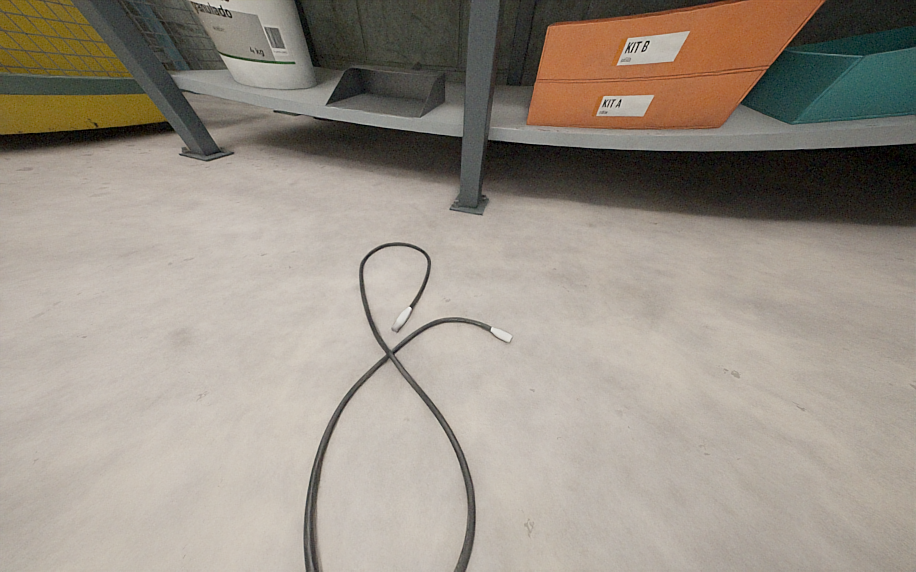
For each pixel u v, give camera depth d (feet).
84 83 2.618
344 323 1.329
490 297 1.476
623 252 1.794
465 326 1.326
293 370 1.147
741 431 1.030
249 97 2.384
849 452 1.018
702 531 0.840
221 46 2.395
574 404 1.059
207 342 1.250
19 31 2.521
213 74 2.729
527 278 1.596
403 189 2.476
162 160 2.683
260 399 1.062
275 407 1.040
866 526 0.896
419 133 3.785
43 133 2.865
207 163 2.712
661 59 1.593
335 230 1.947
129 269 1.593
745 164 2.793
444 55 3.397
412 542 0.785
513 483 0.877
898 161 2.622
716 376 1.172
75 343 1.259
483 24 1.479
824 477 0.962
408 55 3.516
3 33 2.478
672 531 0.832
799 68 1.750
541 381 1.123
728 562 0.807
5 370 1.185
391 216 2.112
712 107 1.664
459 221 2.074
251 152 2.998
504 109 2.298
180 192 2.264
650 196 2.381
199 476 0.904
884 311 1.457
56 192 2.141
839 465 0.989
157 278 1.546
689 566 0.793
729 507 0.882
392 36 3.456
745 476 0.939
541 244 1.857
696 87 1.629
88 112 2.772
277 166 2.764
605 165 2.924
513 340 1.269
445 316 1.371
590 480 0.893
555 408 1.046
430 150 3.281
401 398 1.061
